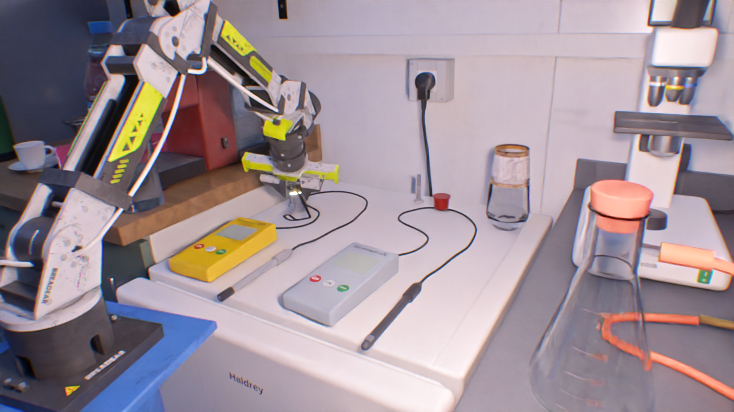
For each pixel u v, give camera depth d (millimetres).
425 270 755
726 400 417
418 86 970
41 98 1355
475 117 1006
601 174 901
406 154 1118
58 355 470
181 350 539
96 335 503
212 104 1001
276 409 619
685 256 351
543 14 876
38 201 494
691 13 524
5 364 499
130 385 487
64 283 471
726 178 801
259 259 807
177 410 763
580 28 853
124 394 475
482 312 643
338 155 1219
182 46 572
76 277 482
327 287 657
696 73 569
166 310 683
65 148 1045
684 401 418
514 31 911
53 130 1397
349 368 553
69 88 1417
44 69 1349
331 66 1143
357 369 551
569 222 788
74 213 477
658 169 694
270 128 812
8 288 472
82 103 1458
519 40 891
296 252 827
